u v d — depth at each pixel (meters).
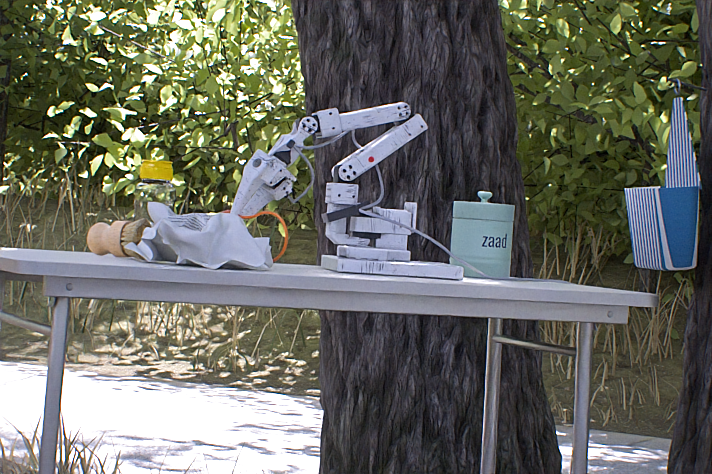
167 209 2.627
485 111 4.053
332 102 4.093
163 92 9.078
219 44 9.578
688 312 3.245
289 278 2.509
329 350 4.122
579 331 2.785
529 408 4.041
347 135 4.061
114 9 11.591
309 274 2.567
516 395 4.000
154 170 2.757
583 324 2.781
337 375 4.085
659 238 3.117
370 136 4.038
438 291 2.593
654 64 8.677
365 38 4.076
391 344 3.970
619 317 2.737
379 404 3.961
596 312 2.722
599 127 8.609
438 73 4.005
